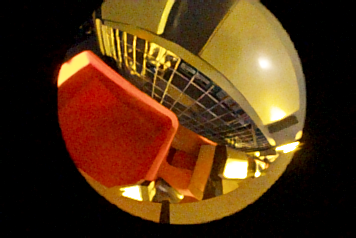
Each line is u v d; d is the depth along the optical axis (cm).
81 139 8.3
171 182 14.7
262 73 6.2
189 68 174.8
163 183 12.4
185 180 16.3
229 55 7.2
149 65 54.9
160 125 19.6
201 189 11.0
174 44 11.0
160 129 21.1
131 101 16.4
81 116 10.9
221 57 7.8
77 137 7.6
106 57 22.8
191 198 12.4
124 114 19.6
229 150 14.9
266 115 9.4
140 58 48.5
